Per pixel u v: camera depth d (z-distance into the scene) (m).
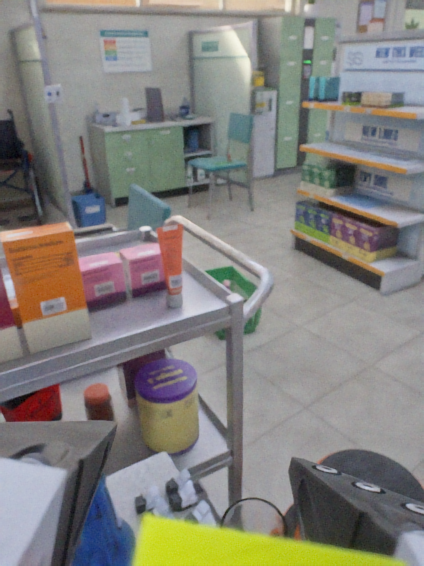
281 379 2.017
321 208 3.056
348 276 2.952
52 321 0.678
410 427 1.741
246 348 2.239
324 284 2.855
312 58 5.076
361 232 2.744
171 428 0.894
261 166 5.302
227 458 0.919
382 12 5.817
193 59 4.757
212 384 1.996
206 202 4.557
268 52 5.014
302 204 3.172
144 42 4.511
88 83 4.405
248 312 0.790
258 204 4.458
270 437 1.709
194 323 0.738
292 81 5.046
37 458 0.074
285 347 2.240
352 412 1.821
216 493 1.493
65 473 0.066
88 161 4.690
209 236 0.980
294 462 0.130
